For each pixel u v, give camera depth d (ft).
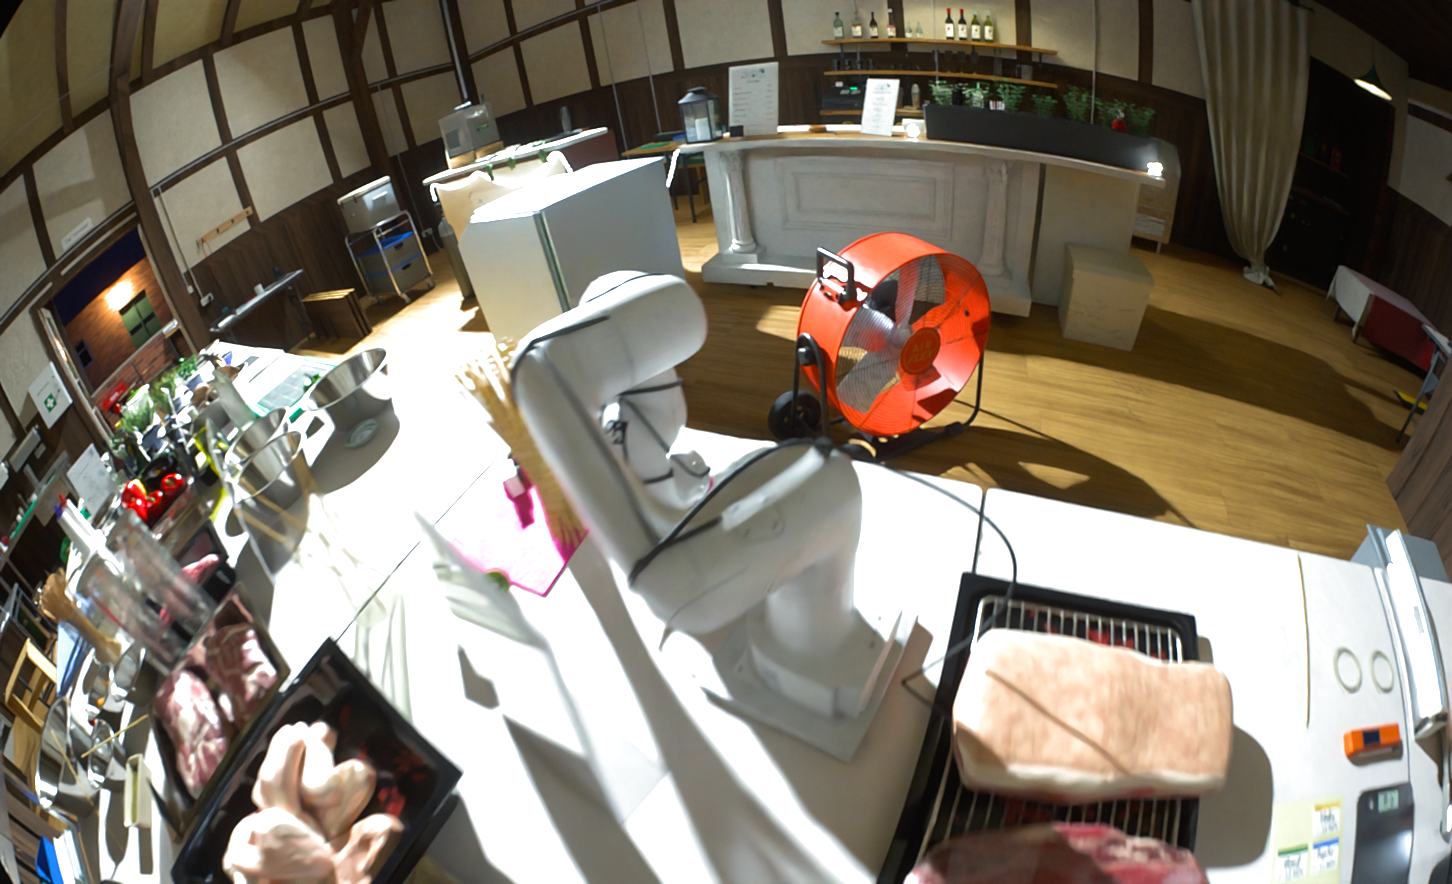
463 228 10.797
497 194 9.704
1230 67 6.385
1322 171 7.741
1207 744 0.968
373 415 3.472
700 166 14.840
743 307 9.363
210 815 0.947
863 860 1.182
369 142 13.562
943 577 1.918
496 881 1.164
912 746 1.440
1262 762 0.961
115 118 4.048
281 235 11.928
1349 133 6.005
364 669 1.811
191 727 1.215
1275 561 1.541
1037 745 1.144
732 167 8.262
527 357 1.169
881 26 11.002
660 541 0.944
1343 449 4.472
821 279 4.728
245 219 10.417
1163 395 6.104
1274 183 7.527
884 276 4.309
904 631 1.723
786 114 14.025
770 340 8.300
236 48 7.193
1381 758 0.604
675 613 0.972
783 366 7.659
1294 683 1.108
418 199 16.859
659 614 1.012
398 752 1.508
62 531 5.249
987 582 1.793
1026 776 1.099
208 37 5.855
